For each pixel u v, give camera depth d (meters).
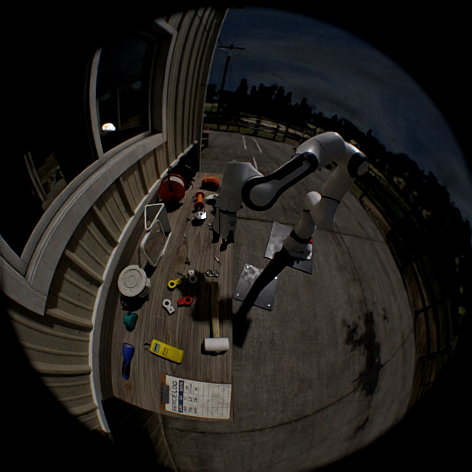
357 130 48.375
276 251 0.864
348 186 0.461
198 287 0.653
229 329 0.559
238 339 1.210
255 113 31.068
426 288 2.204
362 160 0.296
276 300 1.532
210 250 0.792
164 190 0.844
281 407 0.719
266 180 0.343
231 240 0.530
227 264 0.758
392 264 2.430
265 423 0.566
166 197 0.895
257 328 1.308
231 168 0.404
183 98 0.813
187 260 0.719
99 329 0.320
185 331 0.515
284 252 0.871
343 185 0.464
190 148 1.568
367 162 0.299
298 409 0.679
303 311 1.484
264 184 0.346
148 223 0.824
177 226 0.852
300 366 1.060
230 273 0.730
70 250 0.254
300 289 1.661
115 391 0.197
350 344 1.211
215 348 0.451
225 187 0.442
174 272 0.673
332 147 0.307
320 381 0.914
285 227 1.013
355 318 1.461
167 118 0.721
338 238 2.443
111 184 0.453
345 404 0.580
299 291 1.642
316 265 1.936
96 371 0.191
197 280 0.674
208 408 0.293
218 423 0.541
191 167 1.071
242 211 2.343
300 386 0.894
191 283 0.654
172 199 0.909
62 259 0.211
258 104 27.104
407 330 1.211
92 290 0.367
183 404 0.282
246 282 1.601
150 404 0.231
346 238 2.513
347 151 0.327
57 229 0.177
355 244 2.472
